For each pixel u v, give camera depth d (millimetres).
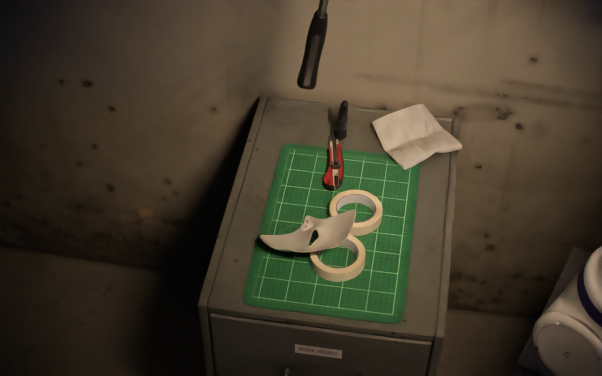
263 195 1980
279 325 1776
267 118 2154
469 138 2239
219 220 2562
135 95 2294
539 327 1574
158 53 2193
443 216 1951
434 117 2172
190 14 2103
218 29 2122
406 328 1744
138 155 2436
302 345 1807
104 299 2668
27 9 2151
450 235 1914
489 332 2624
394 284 1815
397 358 1795
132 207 2578
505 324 2644
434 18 2020
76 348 2540
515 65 2073
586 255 1977
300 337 1791
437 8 2002
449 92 2153
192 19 2112
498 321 2652
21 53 2249
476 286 2601
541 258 2488
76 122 2385
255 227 1915
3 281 2697
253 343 1827
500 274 2553
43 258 2768
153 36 2160
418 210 1961
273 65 2172
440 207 1969
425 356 1779
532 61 2058
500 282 2576
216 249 1870
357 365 1829
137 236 2660
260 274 1824
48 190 2583
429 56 2092
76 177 2529
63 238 2719
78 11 2137
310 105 2190
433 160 2070
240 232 1904
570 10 1951
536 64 2062
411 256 1871
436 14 2013
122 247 2705
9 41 2227
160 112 2321
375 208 1924
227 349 1855
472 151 2265
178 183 2486
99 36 2181
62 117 2380
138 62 2220
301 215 1938
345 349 1798
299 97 2227
